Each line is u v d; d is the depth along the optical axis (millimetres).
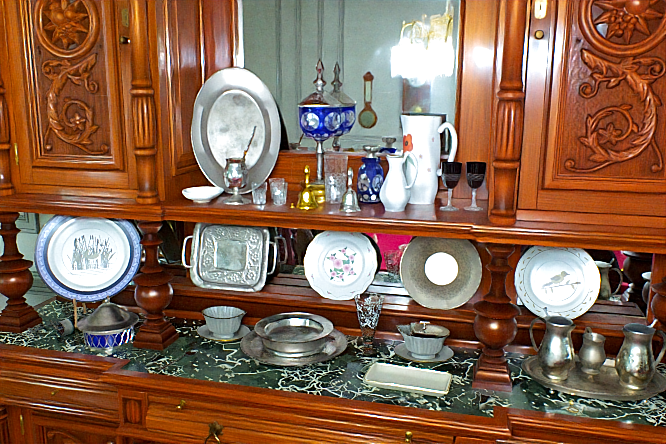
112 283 2030
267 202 1773
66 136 1817
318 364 1715
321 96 1782
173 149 1802
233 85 1955
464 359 1753
